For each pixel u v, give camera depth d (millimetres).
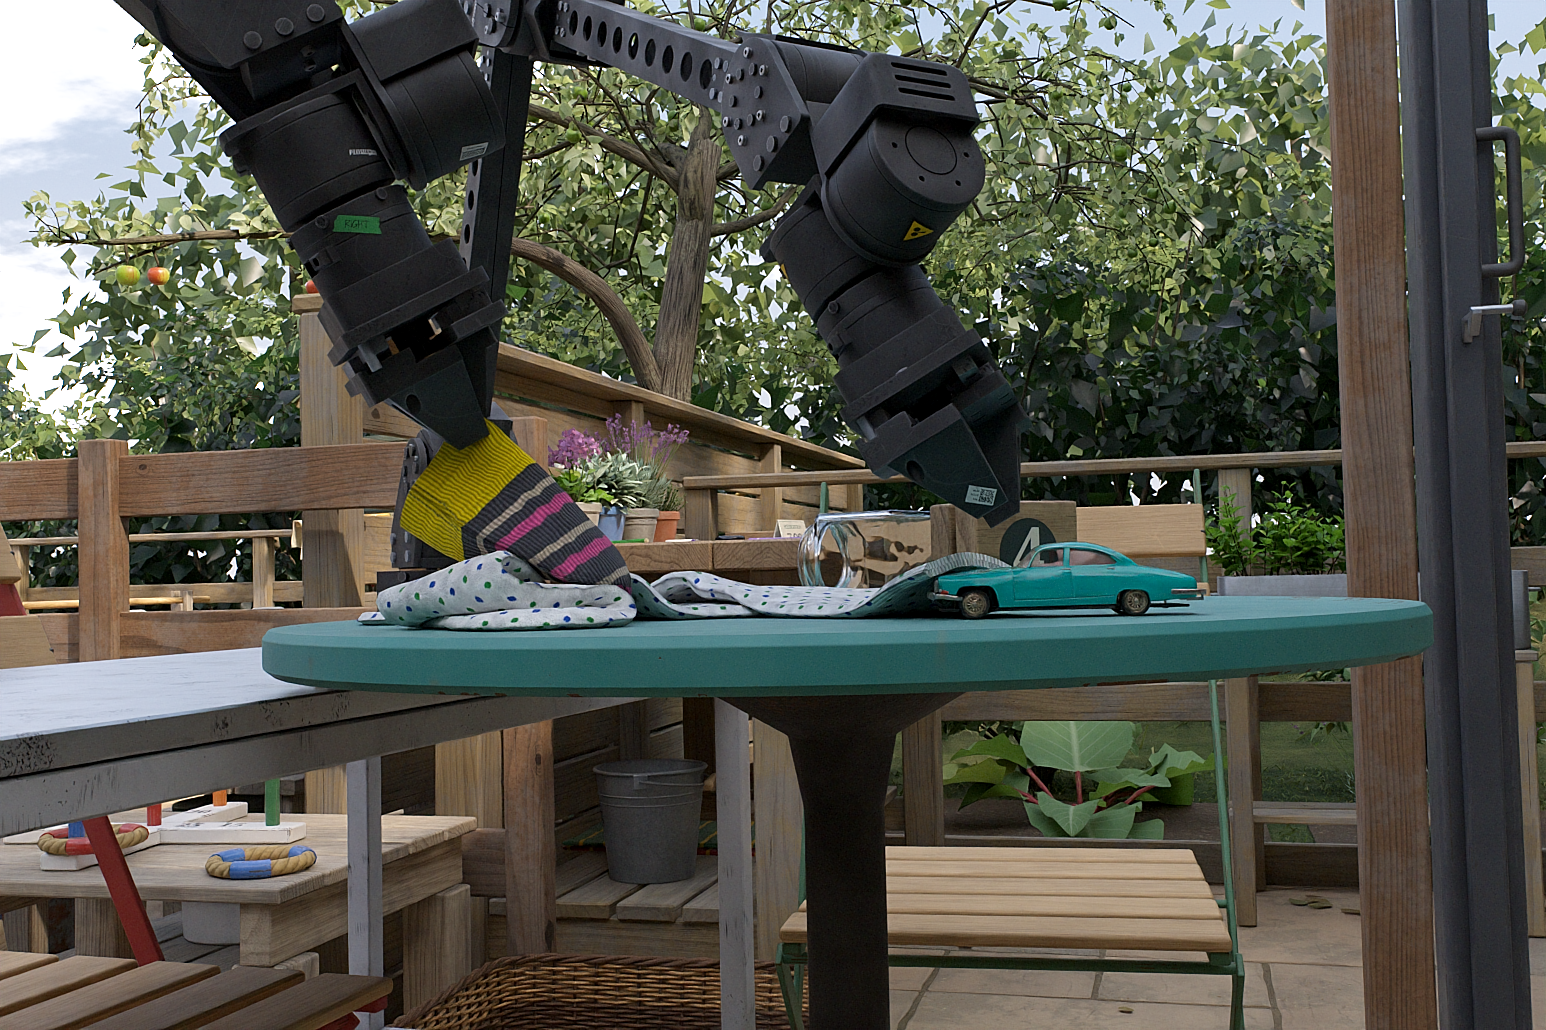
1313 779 5592
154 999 1081
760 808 2232
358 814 1499
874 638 533
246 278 19304
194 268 19744
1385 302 1675
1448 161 1759
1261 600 894
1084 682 545
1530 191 17819
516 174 1186
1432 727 1800
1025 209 7008
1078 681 543
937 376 674
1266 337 8333
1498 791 1723
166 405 8487
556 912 2318
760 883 2228
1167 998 2625
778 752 2228
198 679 922
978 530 872
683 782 2442
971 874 1420
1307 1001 2590
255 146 677
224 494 2276
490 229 1193
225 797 2145
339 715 796
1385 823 1657
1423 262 1794
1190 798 5031
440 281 681
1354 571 1675
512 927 2115
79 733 625
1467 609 1738
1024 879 1388
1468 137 1754
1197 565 3554
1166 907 1262
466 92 695
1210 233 19268
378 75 684
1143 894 1319
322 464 2236
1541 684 3361
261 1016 1011
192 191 19970
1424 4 1801
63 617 2340
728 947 1374
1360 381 1679
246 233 5250
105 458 2309
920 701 776
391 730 844
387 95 684
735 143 757
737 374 9515
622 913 2291
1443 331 1784
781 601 774
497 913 2342
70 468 2346
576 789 3291
